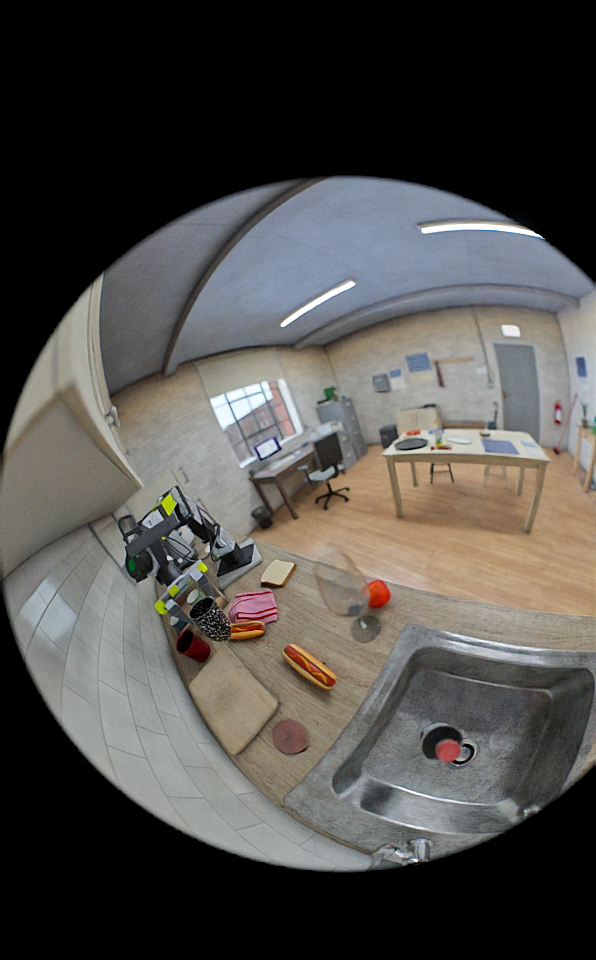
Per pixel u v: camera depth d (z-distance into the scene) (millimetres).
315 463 3859
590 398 895
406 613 411
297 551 2235
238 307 1043
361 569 1751
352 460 3914
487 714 244
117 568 475
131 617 361
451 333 2179
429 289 1263
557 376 1431
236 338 1727
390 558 1749
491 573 1256
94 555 325
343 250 546
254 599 548
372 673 323
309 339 2674
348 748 201
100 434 102
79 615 123
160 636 463
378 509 2425
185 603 631
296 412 3369
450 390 2998
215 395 2085
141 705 129
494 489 2018
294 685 334
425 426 3395
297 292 1152
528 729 144
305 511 2957
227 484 2565
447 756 115
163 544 343
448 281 967
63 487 79
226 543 687
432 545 1704
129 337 431
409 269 844
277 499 3348
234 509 2712
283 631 459
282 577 608
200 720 243
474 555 1449
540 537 1261
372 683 306
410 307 1954
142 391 1224
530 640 238
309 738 229
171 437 1759
